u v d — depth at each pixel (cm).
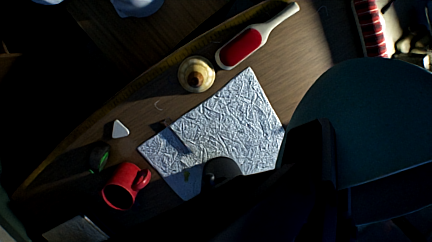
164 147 45.5
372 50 37.6
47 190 46.8
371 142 5.9
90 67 117.8
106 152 41.7
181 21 50.4
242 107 44.2
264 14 37.8
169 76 40.4
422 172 11.7
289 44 40.4
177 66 39.9
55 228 43.2
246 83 42.4
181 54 39.1
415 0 49.5
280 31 39.3
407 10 51.2
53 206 49.1
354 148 6.4
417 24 53.5
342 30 40.1
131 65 52.9
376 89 7.1
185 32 51.5
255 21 38.2
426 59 41.7
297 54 41.3
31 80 81.6
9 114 63.5
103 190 37.6
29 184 45.6
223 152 47.4
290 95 44.4
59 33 96.4
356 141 6.5
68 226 43.0
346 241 5.1
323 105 9.6
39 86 92.4
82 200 48.9
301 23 39.0
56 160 43.9
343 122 7.6
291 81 43.3
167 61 39.2
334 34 40.3
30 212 49.6
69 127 106.7
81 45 111.9
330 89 10.0
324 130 7.4
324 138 7.1
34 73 78.6
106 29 48.4
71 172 45.5
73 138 42.3
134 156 45.6
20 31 60.7
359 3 33.7
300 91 44.3
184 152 46.4
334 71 11.6
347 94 8.4
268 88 43.3
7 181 49.8
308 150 6.4
